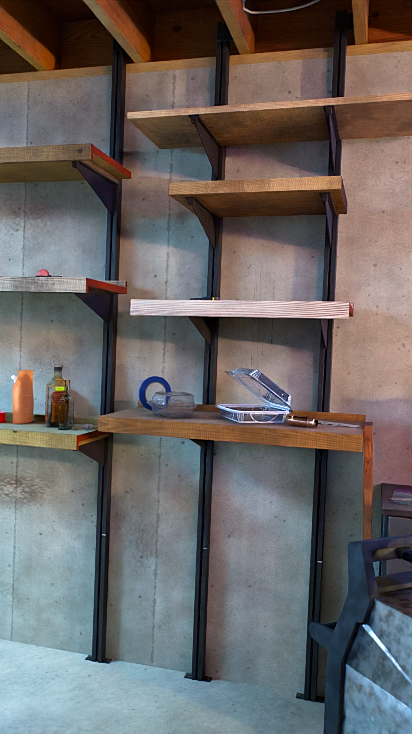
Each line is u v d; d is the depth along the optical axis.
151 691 2.292
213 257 2.343
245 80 2.328
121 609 2.500
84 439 2.224
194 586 2.419
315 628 1.289
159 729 2.067
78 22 2.609
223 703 2.233
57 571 2.570
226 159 2.352
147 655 2.475
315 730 2.096
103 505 2.463
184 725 2.095
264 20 2.409
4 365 2.614
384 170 2.207
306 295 2.286
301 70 2.274
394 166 2.198
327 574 2.286
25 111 2.565
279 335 2.314
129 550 2.486
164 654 2.456
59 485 2.559
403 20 2.279
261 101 2.314
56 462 2.561
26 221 2.574
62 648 2.571
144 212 2.441
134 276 2.457
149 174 2.432
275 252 2.312
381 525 2.168
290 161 2.291
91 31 2.595
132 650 2.491
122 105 2.425
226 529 2.381
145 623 2.474
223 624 2.392
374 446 2.234
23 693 2.246
